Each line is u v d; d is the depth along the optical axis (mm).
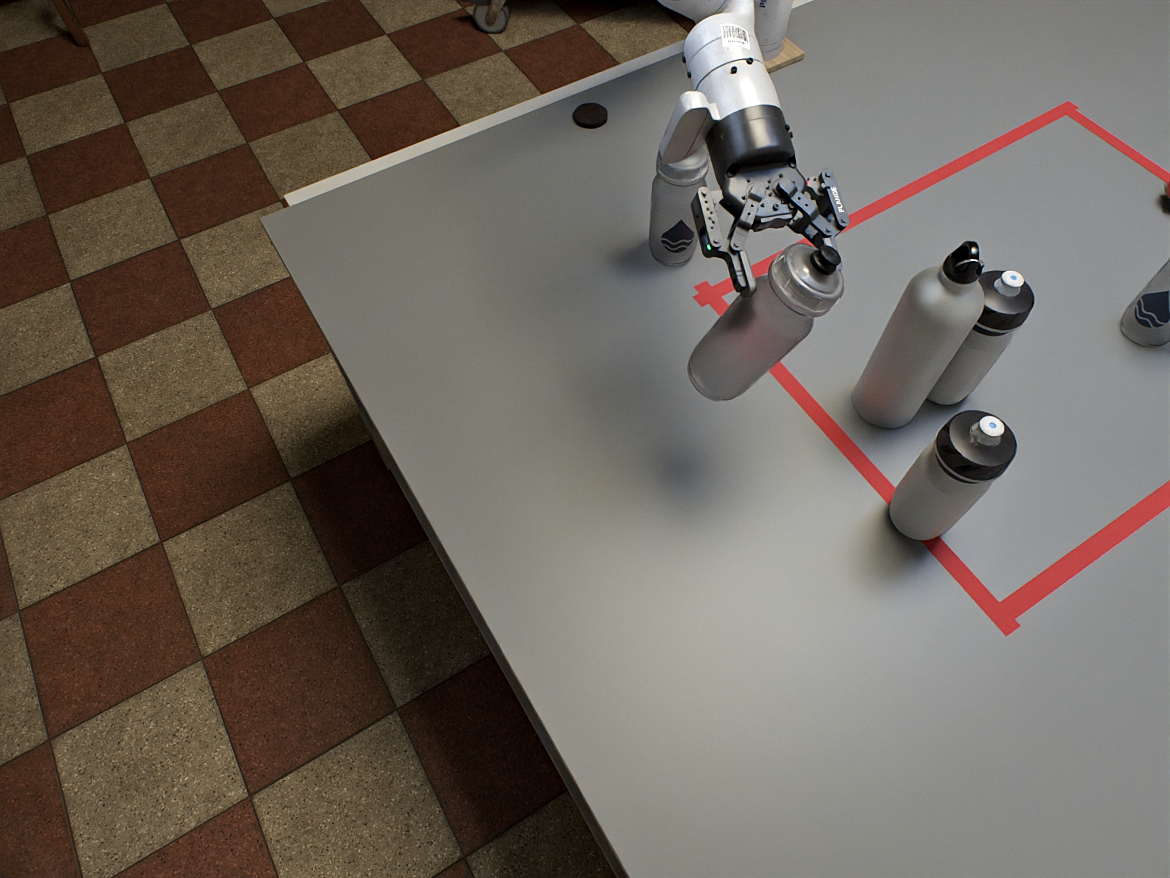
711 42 720
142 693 1550
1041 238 1144
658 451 960
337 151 2386
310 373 1953
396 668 1573
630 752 780
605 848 1212
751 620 850
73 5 2800
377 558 1696
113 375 1953
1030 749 780
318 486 1789
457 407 995
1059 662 825
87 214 2249
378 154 2377
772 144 694
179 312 2058
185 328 2030
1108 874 723
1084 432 972
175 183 2315
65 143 2411
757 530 905
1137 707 801
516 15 2756
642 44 2664
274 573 1679
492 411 992
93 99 2522
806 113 1294
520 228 1159
